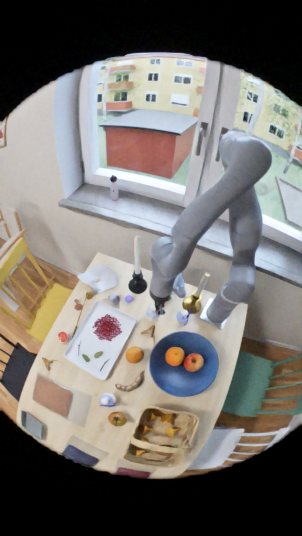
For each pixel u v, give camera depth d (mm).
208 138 685
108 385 669
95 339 772
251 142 278
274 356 1445
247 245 479
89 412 587
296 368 1351
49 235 1436
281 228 893
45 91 436
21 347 936
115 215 969
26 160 870
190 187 912
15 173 986
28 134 703
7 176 1032
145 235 1054
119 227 1077
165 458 446
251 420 1094
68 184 999
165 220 971
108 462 418
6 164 931
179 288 646
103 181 1057
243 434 681
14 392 734
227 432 743
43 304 1125
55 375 657
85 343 756
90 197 1047
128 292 915
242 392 900
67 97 582
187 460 459
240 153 295
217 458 603
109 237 1178
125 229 1073
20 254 904
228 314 772
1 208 1052
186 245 454
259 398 866
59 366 684
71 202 1017
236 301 668
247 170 314
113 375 696
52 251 1634
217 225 984
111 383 676
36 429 441
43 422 495
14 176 1013
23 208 1279
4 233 1847
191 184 897
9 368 828
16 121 603
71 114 707
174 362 683
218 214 400
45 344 729
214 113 597
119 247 1220
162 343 731
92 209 988
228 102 513
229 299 672
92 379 675
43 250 1701
